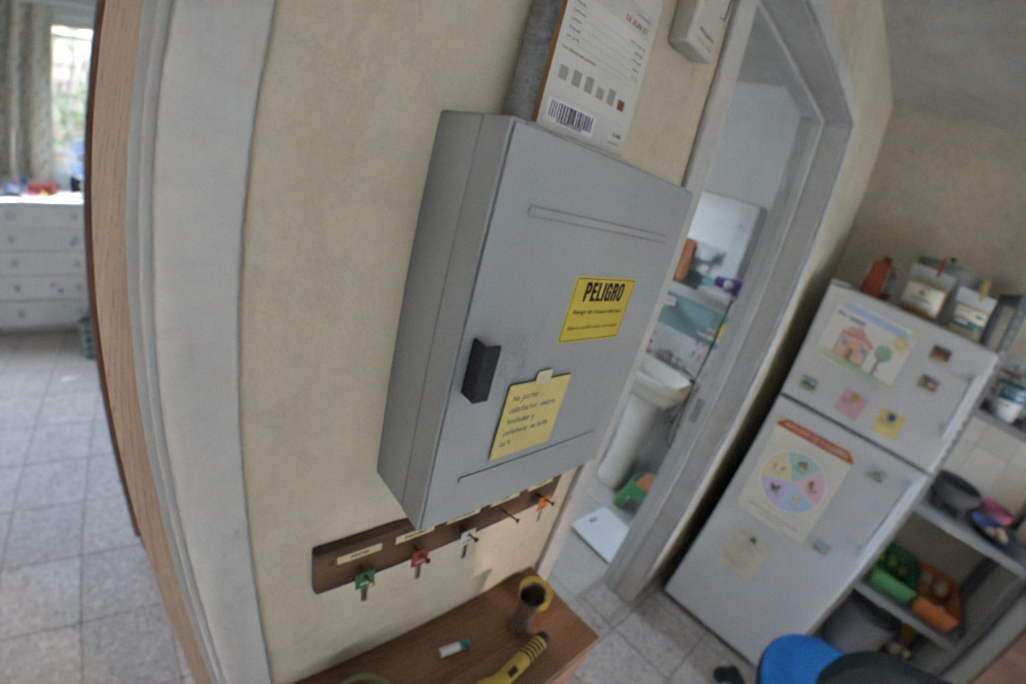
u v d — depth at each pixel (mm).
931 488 1370
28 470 1337
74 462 1488
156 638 1036
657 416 2416
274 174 240
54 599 975
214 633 328
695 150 521
